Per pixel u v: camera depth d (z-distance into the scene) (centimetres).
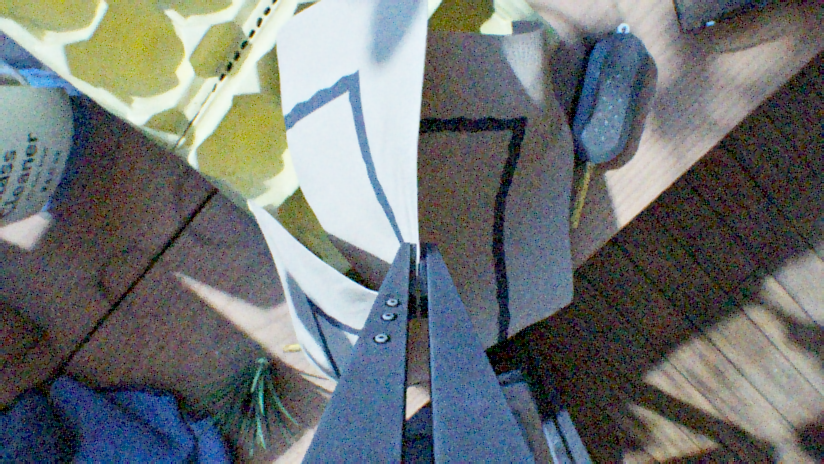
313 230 26.7
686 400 99.3
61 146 24.9
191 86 23.8
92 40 23.4
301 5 21.9
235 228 28.9
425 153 23.4
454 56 21.1
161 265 29.5
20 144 22.1
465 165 24.1
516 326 29.0
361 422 7.5
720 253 90.9
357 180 19.2
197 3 24.5
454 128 22.9
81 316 30.5
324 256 26.0
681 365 97.2
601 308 93.9
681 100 26.9
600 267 91.7
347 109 19.1
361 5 19.2
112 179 28.1
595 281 92.4
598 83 25.2
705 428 101.1
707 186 87.5
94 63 23.6
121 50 24.8
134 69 25.5
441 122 22.8
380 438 7.2
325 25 20.3
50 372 31.5
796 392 98.7
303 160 21.3
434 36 21.0
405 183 16.0
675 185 87.5
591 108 25.5
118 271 29.6
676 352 96.4
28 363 31.3
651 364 97.1
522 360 83.7
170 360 31.3
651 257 91.1
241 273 29.7
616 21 25.8
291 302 26.3
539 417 70.8
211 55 23.4
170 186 28.2
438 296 11.6
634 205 28.5
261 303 30.2
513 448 7.0
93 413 30.1
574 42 26.1
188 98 24.1
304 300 23.5
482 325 29.0
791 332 95.2
